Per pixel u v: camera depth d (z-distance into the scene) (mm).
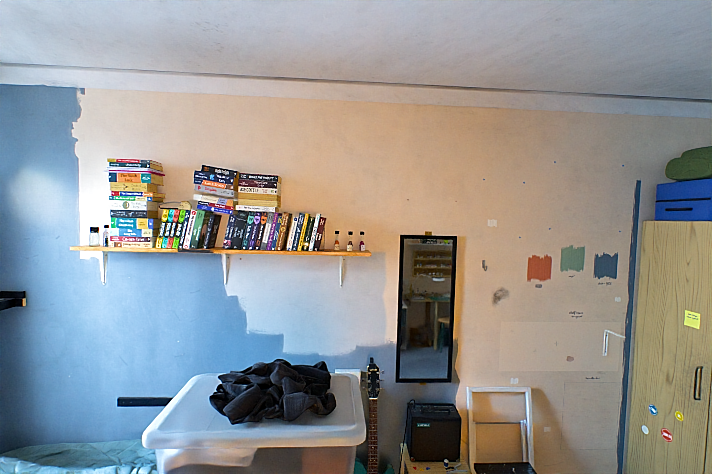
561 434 2185
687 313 1847
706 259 1760
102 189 1941
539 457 2183
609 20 1291
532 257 2117
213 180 1821
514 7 1228
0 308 1837
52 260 1942
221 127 1965
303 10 1280
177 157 1958
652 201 2149
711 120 2148
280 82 1934
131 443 1998
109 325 1978
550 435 2181
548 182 2102
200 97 1950
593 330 2166
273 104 1977
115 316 1978
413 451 1925
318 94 1983
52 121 1907
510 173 2084
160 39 1522
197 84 1931
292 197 2009
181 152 1958
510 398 2152
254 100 1970
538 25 1336
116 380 1996
